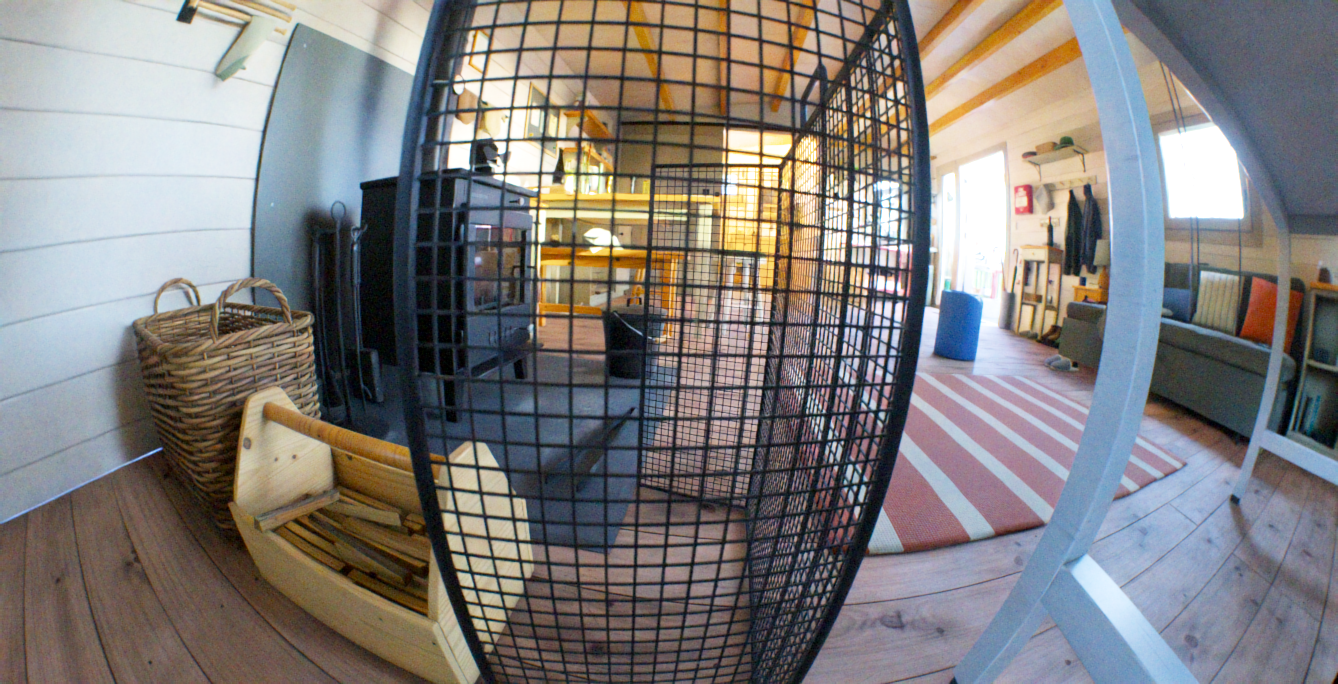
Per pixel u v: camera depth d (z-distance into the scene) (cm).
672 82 13.3
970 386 138.7
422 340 91.9
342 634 26.8
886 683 27.1
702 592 46.9
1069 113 200.2
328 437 34.0
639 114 418.7
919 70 13.7
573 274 14.0
